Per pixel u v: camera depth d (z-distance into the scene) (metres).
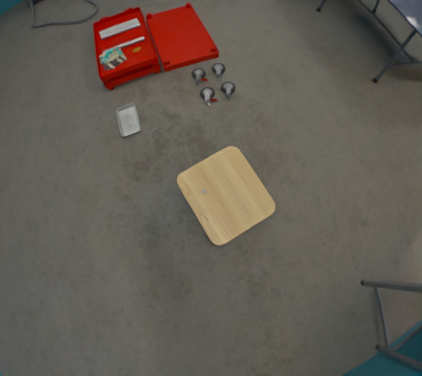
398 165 1.496
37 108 1.771
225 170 1.064
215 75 1.733
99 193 1.551
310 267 1.372
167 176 1.556
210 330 1.314
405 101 1.633
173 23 1.840
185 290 1.381
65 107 1.745
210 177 1.060
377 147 1.538
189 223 1.477
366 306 1.277
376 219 1.414
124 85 1.756
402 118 1.592
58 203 1.549
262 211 1.013
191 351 1.284
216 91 1.696
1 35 2.194
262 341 1.278
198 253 1.431
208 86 1.710
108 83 1.658
